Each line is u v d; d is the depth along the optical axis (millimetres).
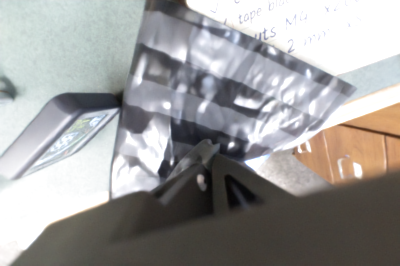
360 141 464
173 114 102
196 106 103
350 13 88
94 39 106
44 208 150
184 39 85
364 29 90
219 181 52
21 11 101
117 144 107
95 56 109
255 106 103
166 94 97
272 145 122
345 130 503
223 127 108
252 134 113
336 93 92
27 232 160
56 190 144
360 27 90
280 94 98
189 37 84
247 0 87
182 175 54
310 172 1096
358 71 109
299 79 92
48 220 155
